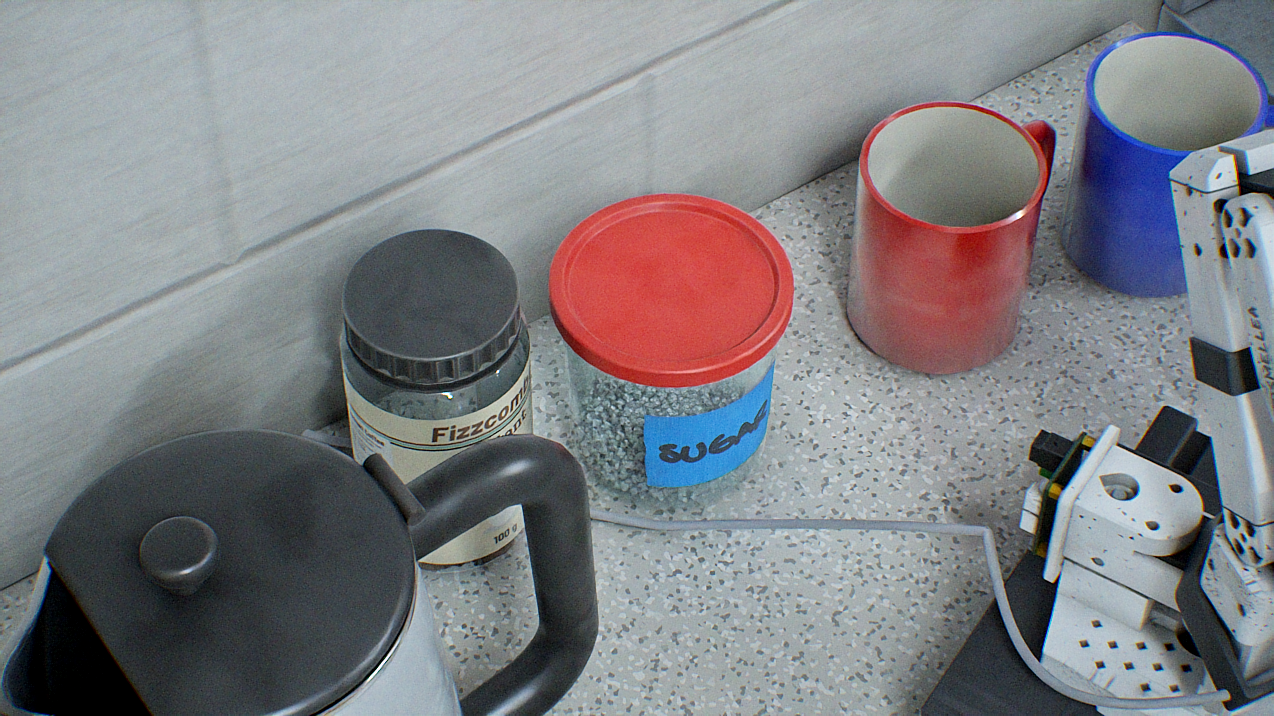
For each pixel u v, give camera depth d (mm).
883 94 1209
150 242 982
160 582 772
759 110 1159
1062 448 958
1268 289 802
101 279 979
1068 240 1176
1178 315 1164
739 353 1015
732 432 1057
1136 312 1165
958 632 1049
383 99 1007
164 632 779
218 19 928
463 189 1072
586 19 1048
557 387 1134
